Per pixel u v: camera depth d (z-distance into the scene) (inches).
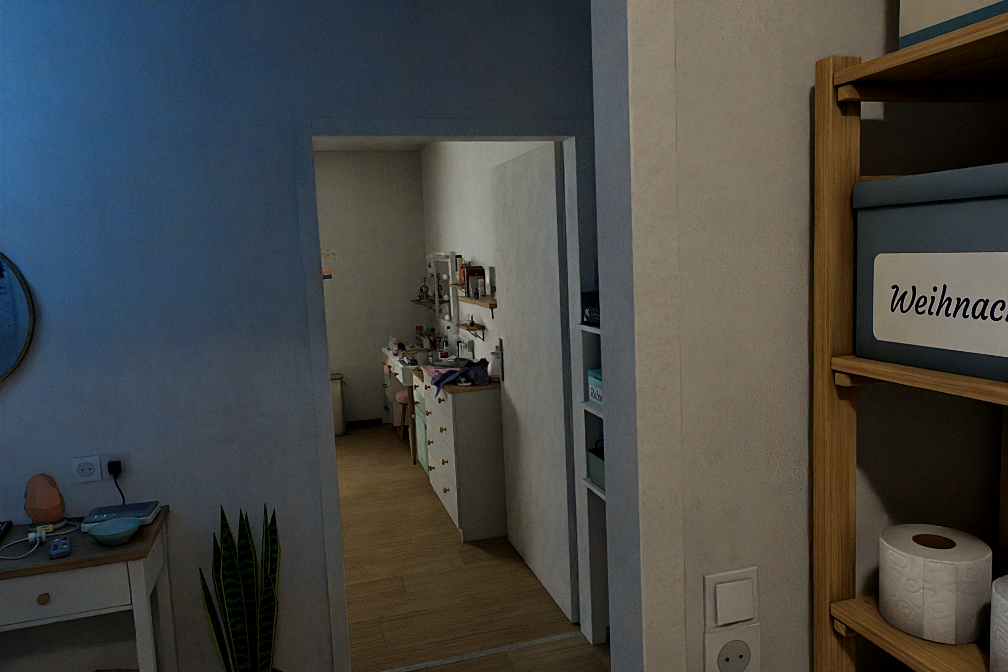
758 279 36.77
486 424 155.51
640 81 33.24
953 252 29.49
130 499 93.79
